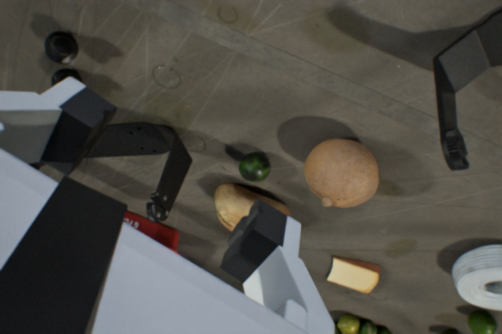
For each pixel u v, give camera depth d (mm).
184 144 823
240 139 781
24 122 104
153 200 701
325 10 561
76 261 66
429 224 858
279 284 116
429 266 974
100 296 69
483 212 798
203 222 1028
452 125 513
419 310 1147
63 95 114
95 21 647
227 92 702
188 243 1124
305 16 573
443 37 556
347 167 660
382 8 543
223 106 727
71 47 641
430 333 1242
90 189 84
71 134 113
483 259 851
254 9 580
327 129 719
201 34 626
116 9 624
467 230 848
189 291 79
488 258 846
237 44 627
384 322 1249
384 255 977
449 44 562
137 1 606
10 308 54
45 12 653
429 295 1075
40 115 106
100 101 121
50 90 112
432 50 573
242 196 841
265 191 885
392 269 1017
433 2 525
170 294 77
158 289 76
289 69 642
